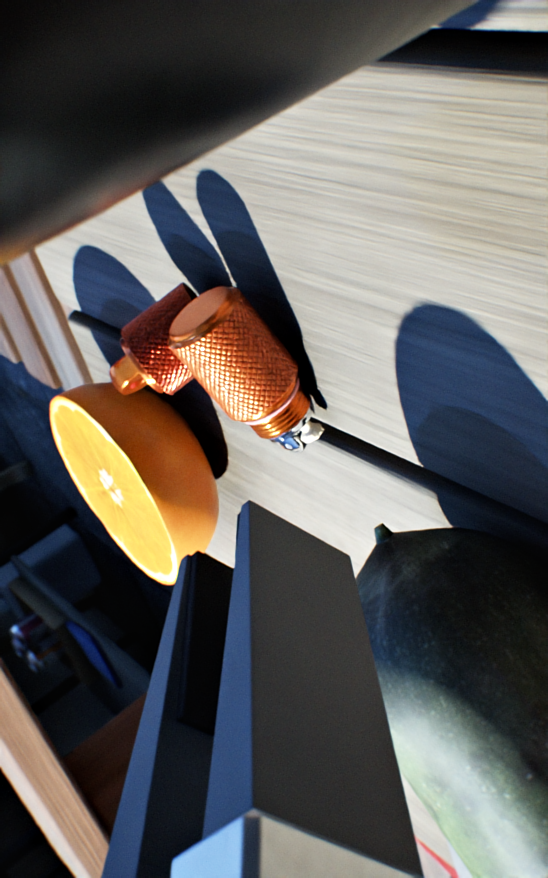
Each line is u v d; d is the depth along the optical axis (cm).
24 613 303.6
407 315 22.8
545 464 22.0
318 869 12.1
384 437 26.5
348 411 27.2
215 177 25.9
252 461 34.0
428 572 22.1
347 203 22.3
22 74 6.0
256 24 7.1
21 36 5.8
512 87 17.1
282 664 15.0
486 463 23.6
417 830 41.8
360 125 20.5
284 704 14.4
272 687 14.5
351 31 8.2
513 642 21.3
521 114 17.2
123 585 309.7
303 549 17.5
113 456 33.6
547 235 18.3
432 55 18.4
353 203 22.1
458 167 19.1
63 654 294.5
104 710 321.6
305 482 31.7
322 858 12.2
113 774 58.2
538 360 20.3
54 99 6.3
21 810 299.6
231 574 18.4
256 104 8.2
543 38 17.4
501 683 21.1
